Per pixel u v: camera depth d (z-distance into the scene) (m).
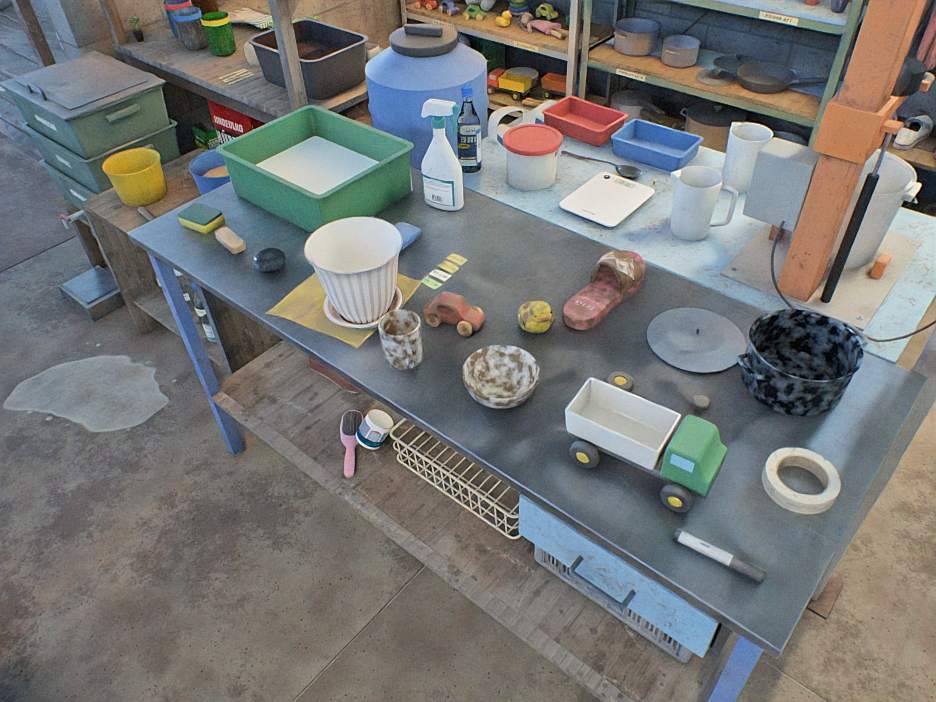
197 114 3.364
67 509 2.203
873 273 1.607
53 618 1.944
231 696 1.778
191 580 2.013
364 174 1.679
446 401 1.320
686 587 1.038
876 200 1.496
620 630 1.580
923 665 1.778
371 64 2.179
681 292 1.529
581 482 1.178
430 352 1.418
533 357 1.310
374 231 1.466
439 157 1.706
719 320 1.439
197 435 2.405
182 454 2.347
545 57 4.053
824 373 1.335
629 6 3.542
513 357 1.343
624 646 1.554
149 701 1.776
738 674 1.100
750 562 1.063
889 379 1.324
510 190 1.951
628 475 1.185
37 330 2.830
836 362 1.317
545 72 4.108
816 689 1.745
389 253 1.467
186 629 1.909
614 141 2.044
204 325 2.460
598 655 1.542
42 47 2.917
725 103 3.083
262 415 2.082
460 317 1.435
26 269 3.135
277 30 2.142
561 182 1.973
